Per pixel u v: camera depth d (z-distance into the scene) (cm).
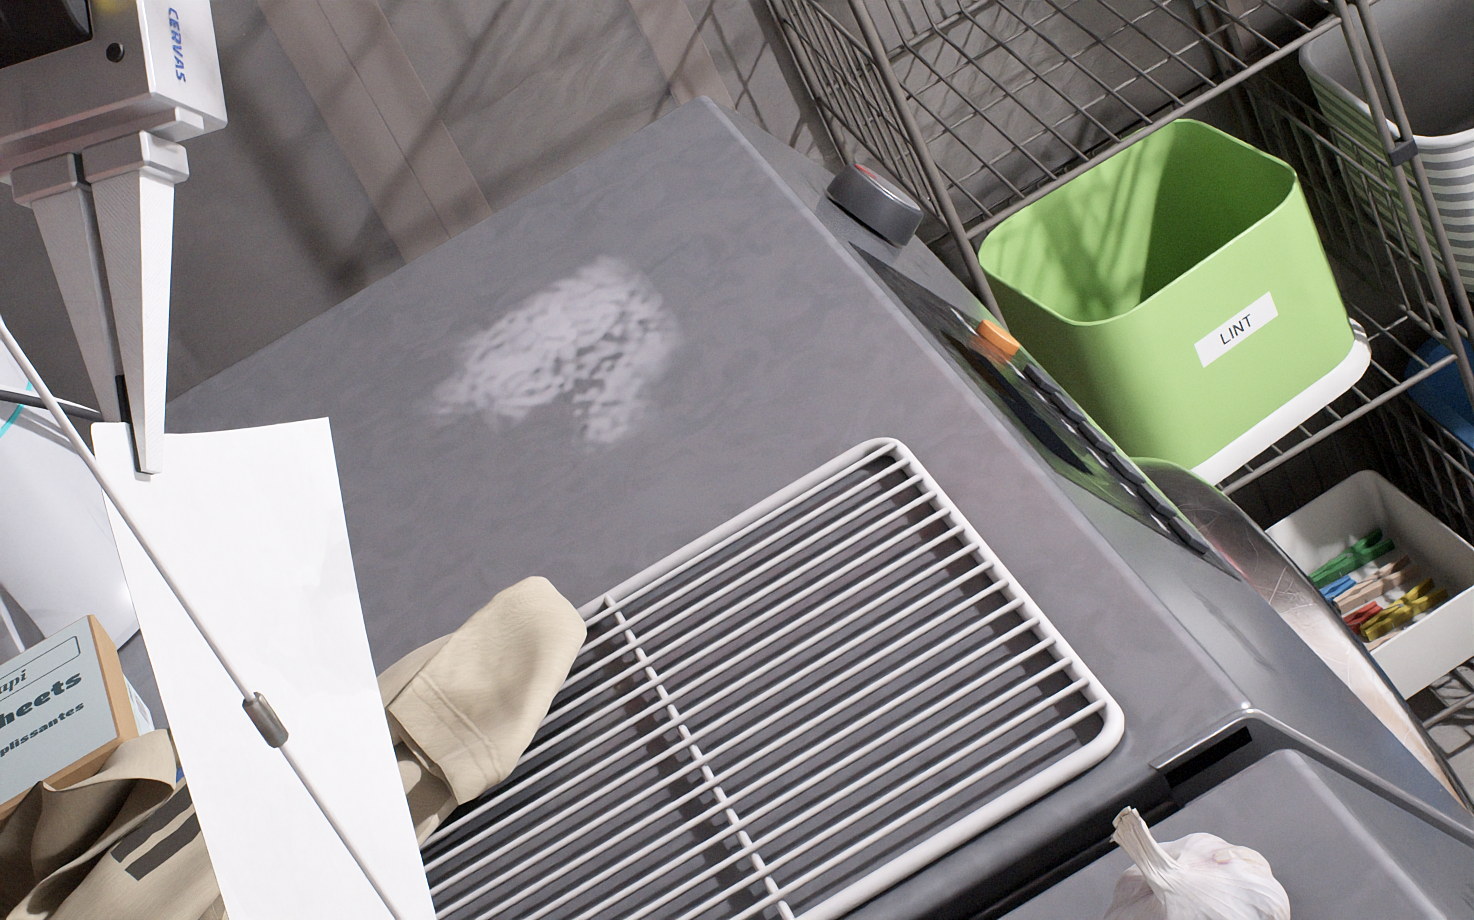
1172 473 155.3
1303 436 254.6
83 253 94.0
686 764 121.0
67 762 128.8
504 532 140.3
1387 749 120.2
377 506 147.1
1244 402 217.9
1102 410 217.7
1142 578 119.1
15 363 144.6
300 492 102.3
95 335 93.7
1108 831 110.4
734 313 147.1
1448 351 251.1
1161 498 137.6
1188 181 231.4
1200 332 213.7
